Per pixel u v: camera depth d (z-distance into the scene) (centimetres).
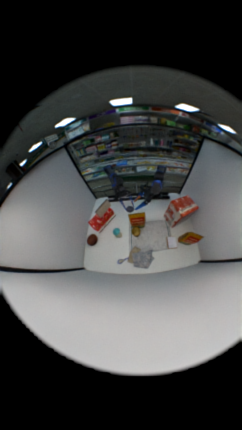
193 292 17.3
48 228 31.1
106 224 81.1
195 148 187.9
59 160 31.9
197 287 19.6
